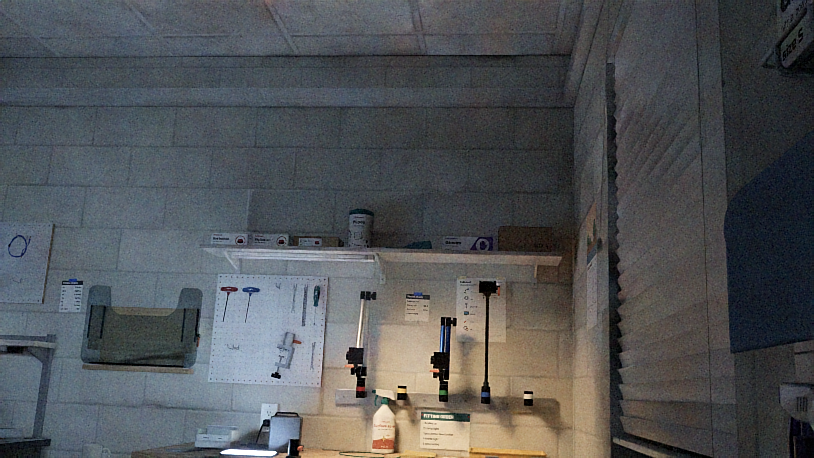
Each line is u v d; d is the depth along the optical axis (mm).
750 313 641
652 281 1848
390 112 3603
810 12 635
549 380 3265
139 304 3533
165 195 3636
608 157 2414
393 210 3499
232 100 3648
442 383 3189
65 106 3797
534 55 3591
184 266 3549
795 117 895
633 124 2104
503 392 3275
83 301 3565
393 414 3247
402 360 3349
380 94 3574
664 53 1749
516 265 3385
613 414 2248
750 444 1028
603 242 2463
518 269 3380
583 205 3040
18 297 3576
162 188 3645
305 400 3357
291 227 3534
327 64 3690
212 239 3356
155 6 3277
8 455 3198
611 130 2432
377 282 3436
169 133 3701
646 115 1917
